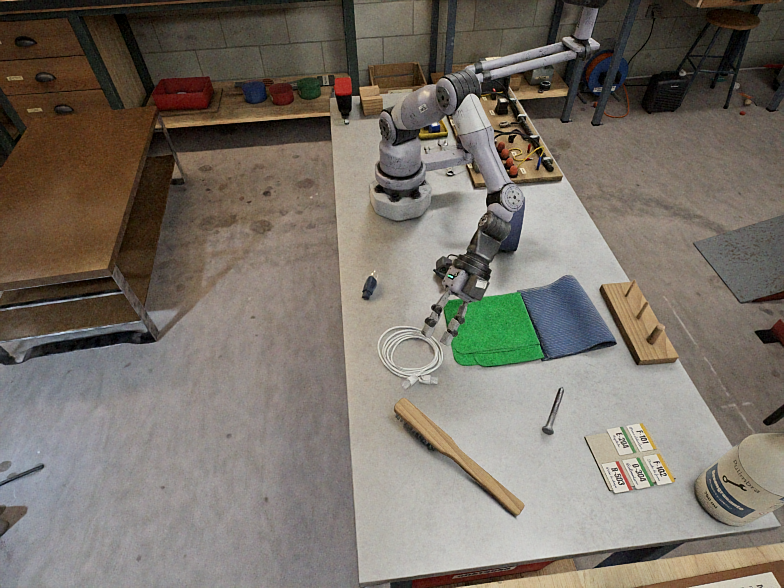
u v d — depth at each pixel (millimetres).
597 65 3059
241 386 1822
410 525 676
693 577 623
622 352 863
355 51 2526
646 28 3207
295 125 3126
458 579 1154
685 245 2284
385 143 1024
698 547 1418
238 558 1427
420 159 1071
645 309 905
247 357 1910
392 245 1067
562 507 688
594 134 2968
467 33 3100
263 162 2844
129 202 1902
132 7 2266
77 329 1828
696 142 2881
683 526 667
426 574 636
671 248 2273
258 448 1655
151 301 2122
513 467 728
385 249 1059
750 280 2078
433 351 874
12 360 1917
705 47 3353
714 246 2236
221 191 2659
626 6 3087
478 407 797
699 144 2866
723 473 632
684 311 2016
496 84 1483
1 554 1449
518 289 971
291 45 3033
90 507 1535
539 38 3176
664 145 2868
